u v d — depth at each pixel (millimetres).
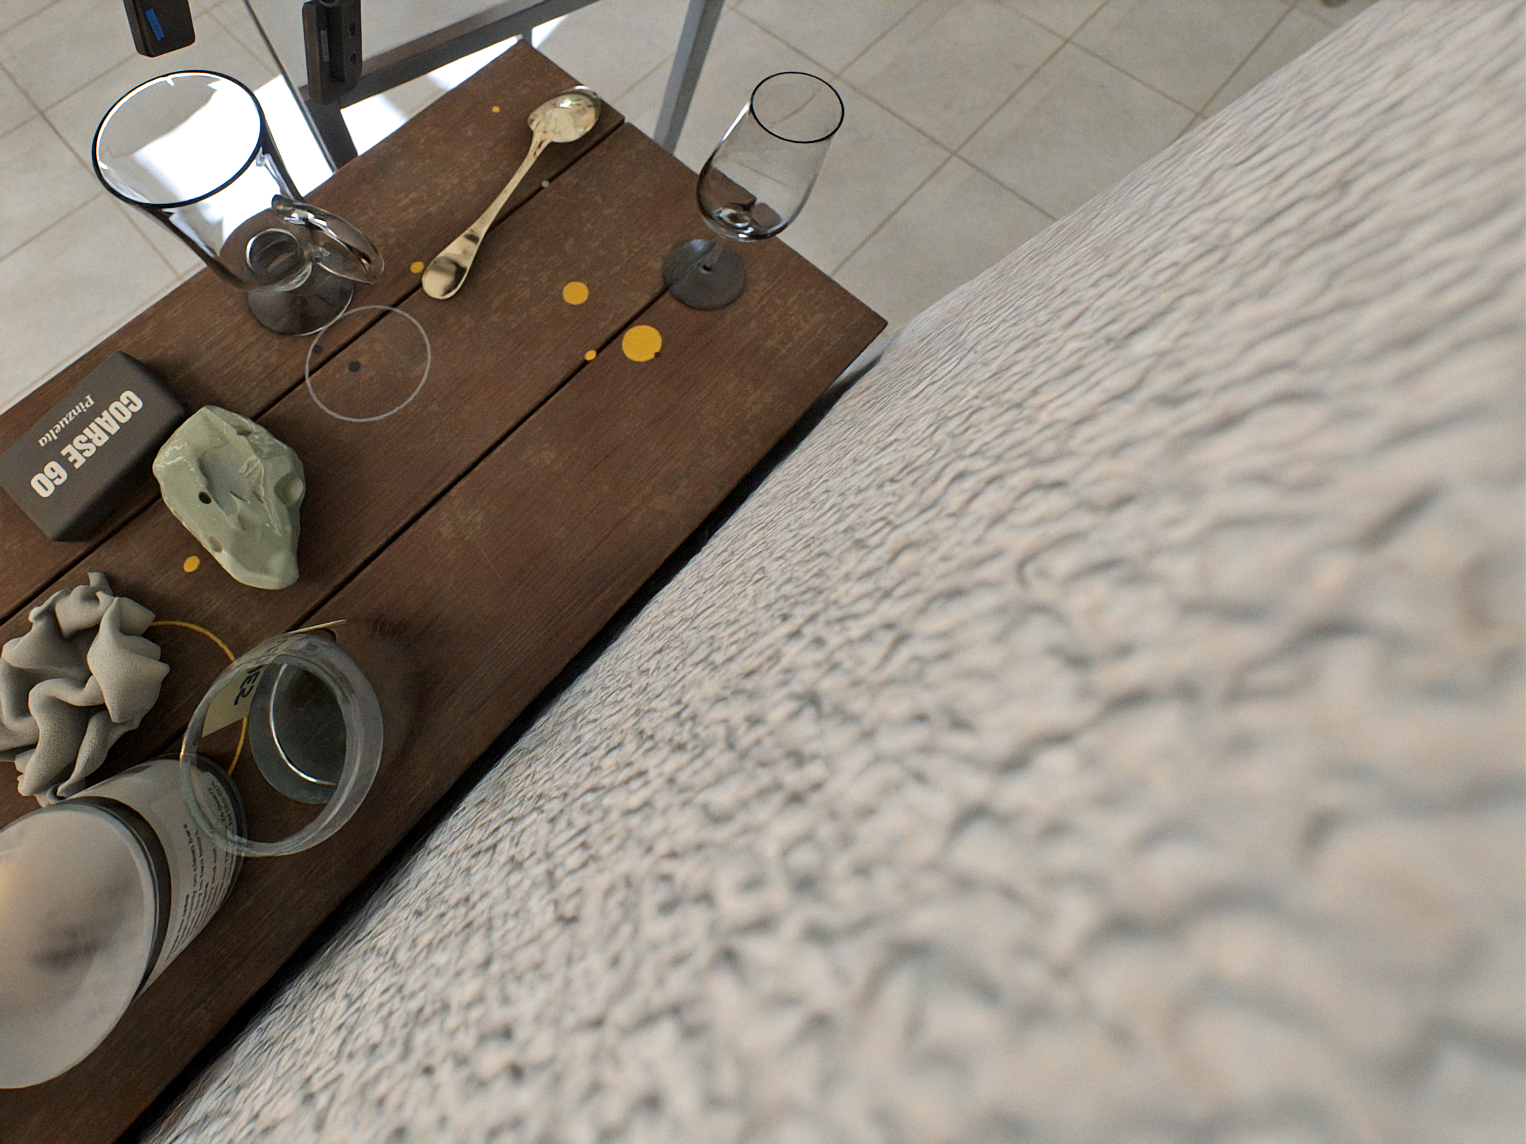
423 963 172
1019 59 1489
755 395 369
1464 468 59
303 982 271
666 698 191
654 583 383
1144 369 120
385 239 415
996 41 1511
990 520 120
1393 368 74
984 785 74
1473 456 60
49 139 1489
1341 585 60
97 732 293
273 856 295
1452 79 116
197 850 255
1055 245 262
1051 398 143
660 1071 77
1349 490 67
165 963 237
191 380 382
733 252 404
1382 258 90
